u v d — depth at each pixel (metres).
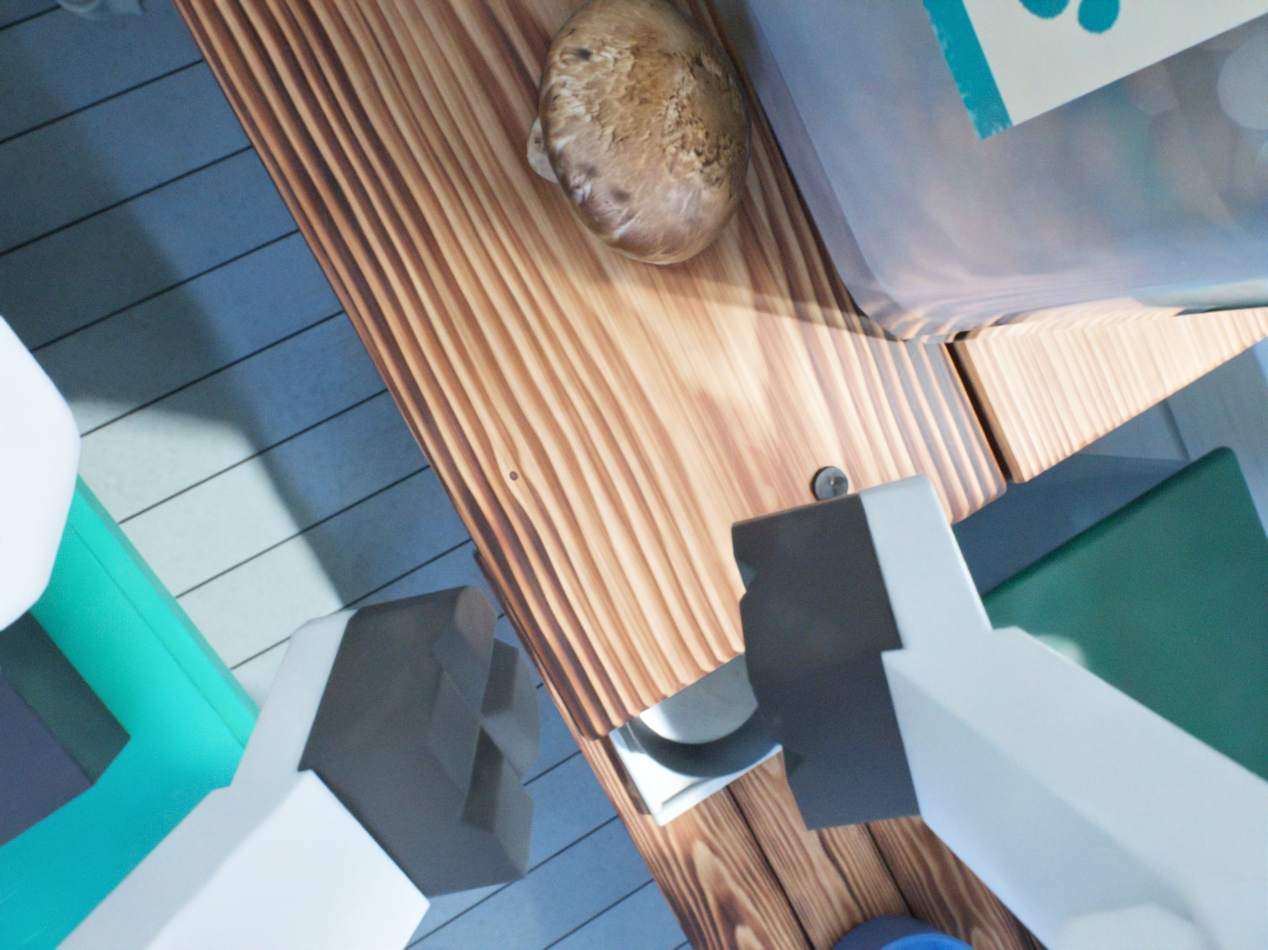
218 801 0.062
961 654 0.053
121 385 0.894
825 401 0.209
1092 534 0.460
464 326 0.188
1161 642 0.472
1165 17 0.105
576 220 0.193
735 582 0.206
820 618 0.059
